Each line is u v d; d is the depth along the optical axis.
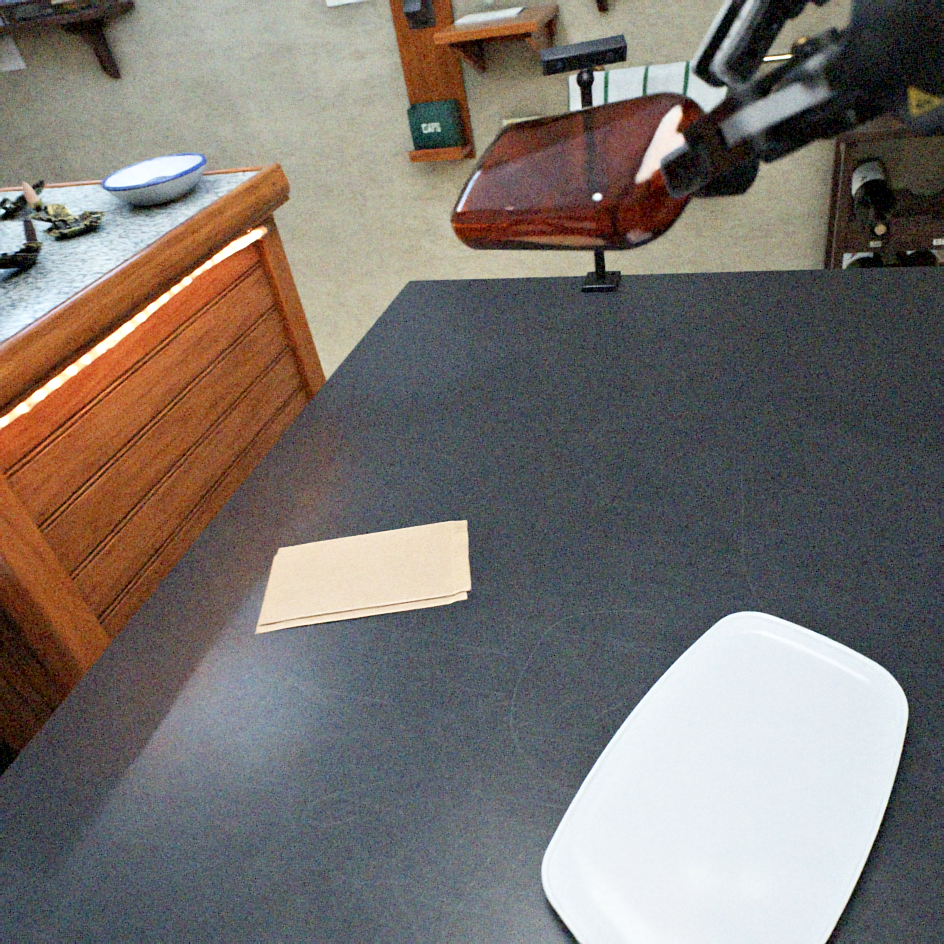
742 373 1.074
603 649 0.737
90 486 0.944
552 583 0.816
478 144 2.001
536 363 1.186
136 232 1.020
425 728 0.699
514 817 0.620
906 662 0.674
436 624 0.797
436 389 1.173
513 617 0.787
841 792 0.585
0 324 0.829
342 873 0.606
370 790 0.659
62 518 0.905
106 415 0.959
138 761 0.721
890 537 0.791
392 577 0.856
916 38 0.263
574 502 0.914
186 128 2.214
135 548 1.014
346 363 1.287
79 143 2.348
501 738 0.679
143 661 0.821
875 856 0.554
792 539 0.811
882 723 0.623
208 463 1.142
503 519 0.910
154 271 0.940
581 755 0.654
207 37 2.038
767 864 0.553
